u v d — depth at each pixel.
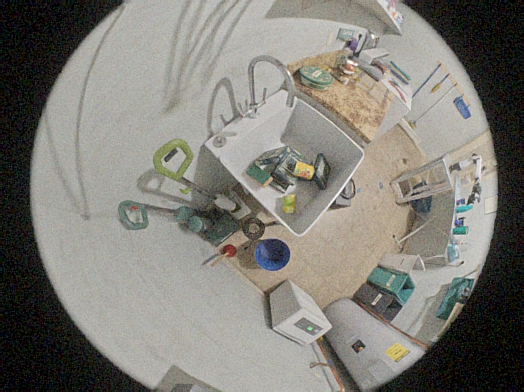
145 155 0.415
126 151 0.327
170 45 0.188
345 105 0.617
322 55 0.630
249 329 0.551
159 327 0.224
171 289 0.450
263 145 0.844
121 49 0.091
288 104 0.411
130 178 0.409
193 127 0.525
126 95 0.205
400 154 1.581
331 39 0.523
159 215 0.756
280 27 0.326
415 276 0.715
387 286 0.806
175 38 0.178
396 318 0.532
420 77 0.728
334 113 0.634
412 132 1.552
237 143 0.631
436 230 0.802
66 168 0.120
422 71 0.616
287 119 0.807
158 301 0.330
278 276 1.236
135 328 0.145
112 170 0.310
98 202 0.300
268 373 0.241
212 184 1.073
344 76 0.693
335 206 1.235
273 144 0.943
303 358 0.434
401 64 0.861
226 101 0.546
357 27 0.462
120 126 0.252
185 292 0.507
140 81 0.211
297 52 0.525
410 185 1.317
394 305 0.682
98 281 0.155
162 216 0.793
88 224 0.245
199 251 0.996
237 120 0.650
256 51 0.399
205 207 1.300
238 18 0.220
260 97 0.688
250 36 0.315
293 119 0.847
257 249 1.075
